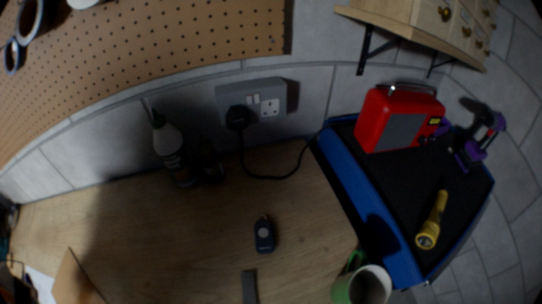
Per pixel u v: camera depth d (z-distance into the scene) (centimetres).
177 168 37.4
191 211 38.8
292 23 30.3
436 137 47.0
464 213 27.9
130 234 33.3
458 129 52.1
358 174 38.4
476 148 32.3
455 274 49.0
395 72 45.8
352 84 45.6
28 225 23.1
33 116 16.6
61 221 30.6
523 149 18.3
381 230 32.4
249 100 35.7
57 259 21.9
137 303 22.8
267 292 27.7
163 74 28.1
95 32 16.6
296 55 35.9
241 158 44.2
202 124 41.8
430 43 17.6
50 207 32.5
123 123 33.6
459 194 31.8
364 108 37.0
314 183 43.9
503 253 22.0
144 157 42.6
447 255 21.8
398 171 38.2
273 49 31.3
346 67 41.1
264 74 37.3
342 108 51.3
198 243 33.9
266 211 39.2
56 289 15.0
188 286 27.5
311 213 38.7
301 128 52.6
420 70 47.4
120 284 24.7
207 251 32.8
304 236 35.2
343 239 34.2
